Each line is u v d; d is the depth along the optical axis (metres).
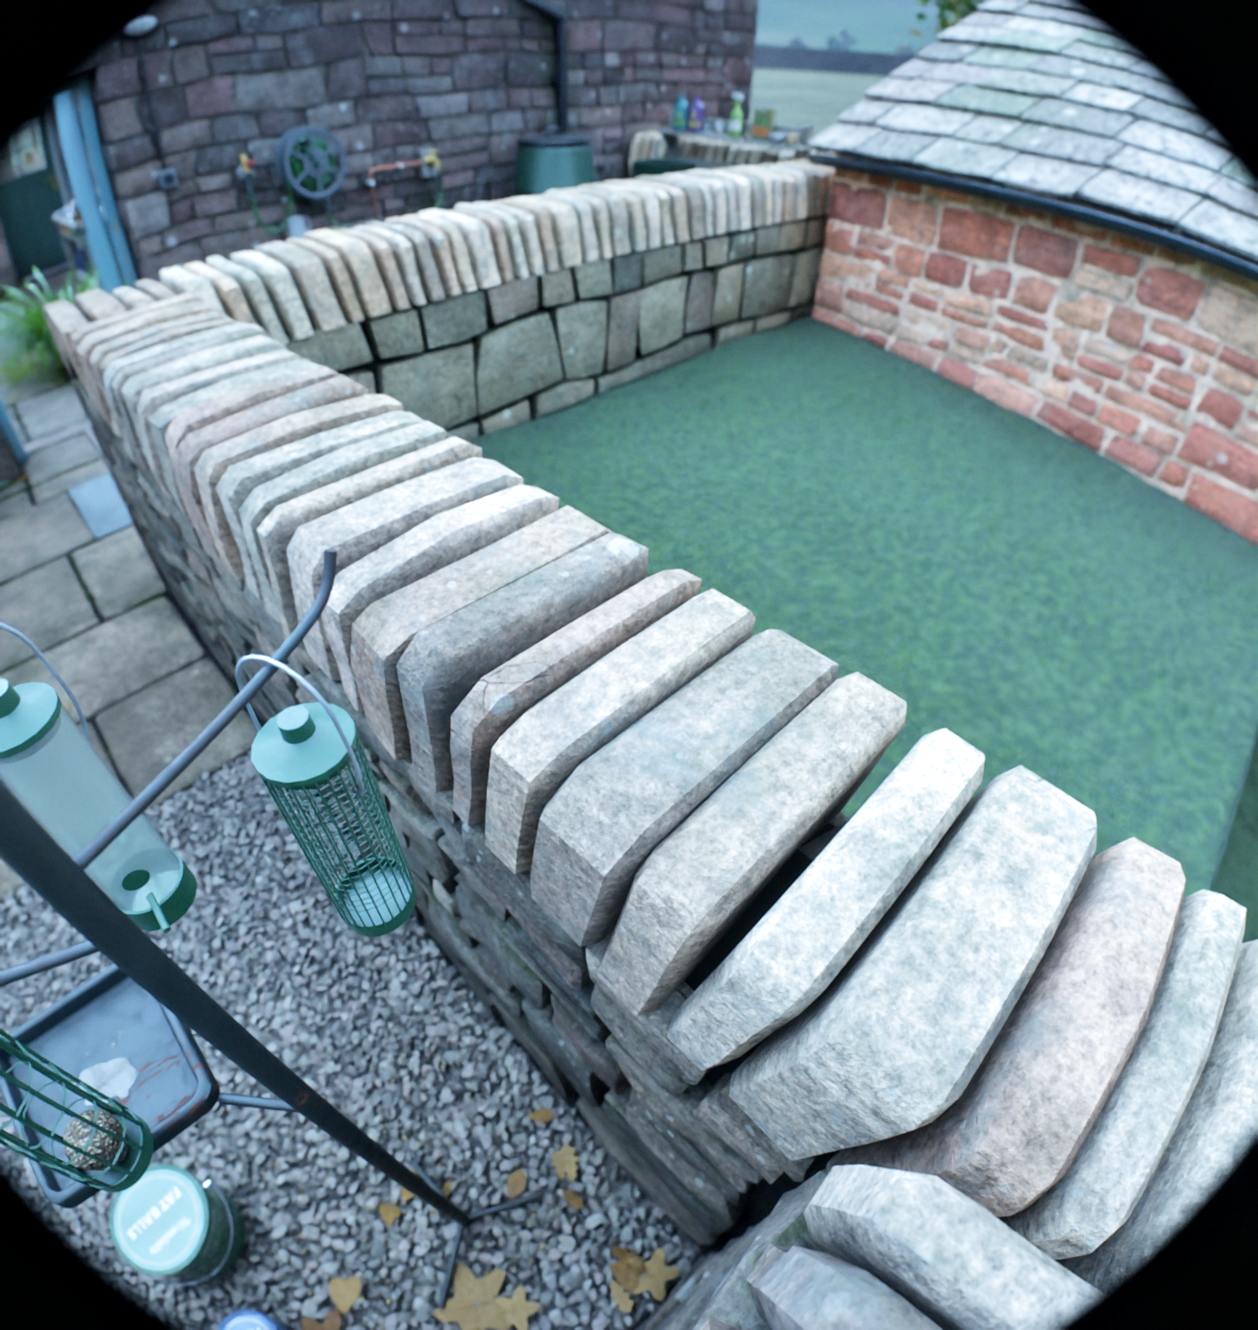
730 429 3.098
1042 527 2.500
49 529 3.039
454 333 2.616
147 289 1.934
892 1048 0.471
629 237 3.018
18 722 0.404
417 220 2.451
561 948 0.861
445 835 1.059
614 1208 1.277
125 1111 0.536
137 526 2.472
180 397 1.333
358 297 2.316
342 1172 1.307
